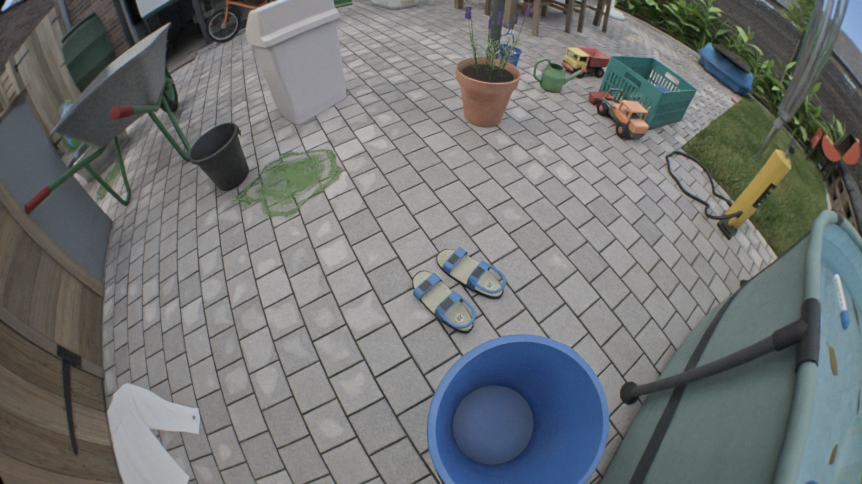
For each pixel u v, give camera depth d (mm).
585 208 903
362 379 630
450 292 731
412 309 725
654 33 2592
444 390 392
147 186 1004
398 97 1244
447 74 1374
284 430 551
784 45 1272
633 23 2693
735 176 996
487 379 576
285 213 888
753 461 151
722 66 1824
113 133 716
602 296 738
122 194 992
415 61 1474
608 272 777
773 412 168
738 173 1014
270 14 741
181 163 1072
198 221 877
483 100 994
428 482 507
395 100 1230
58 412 229
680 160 1085
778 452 120
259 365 631
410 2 2193
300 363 643
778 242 778
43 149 375
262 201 918
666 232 857
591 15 2517
